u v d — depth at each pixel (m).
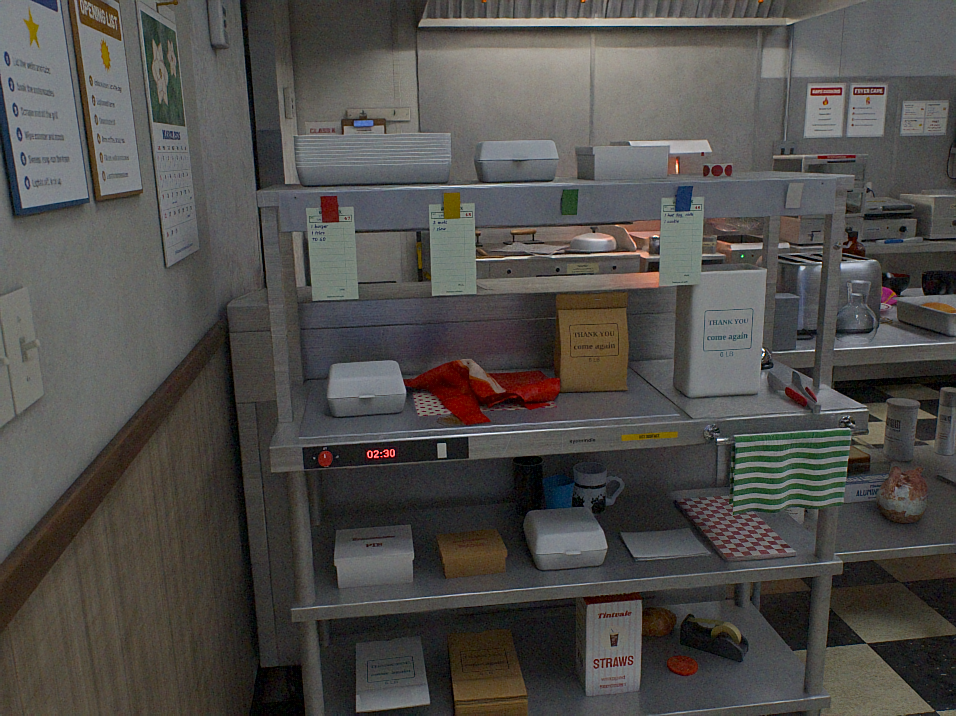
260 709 2.176
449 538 1.764
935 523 2.438
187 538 1.477
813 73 4.583
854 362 2.120
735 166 4.639
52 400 0.910
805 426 1.625
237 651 1.895
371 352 1.951
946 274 2.721
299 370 1.880
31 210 0.858
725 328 1.685
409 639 1.987
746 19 4.326
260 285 2.616
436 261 1.571
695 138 4.573
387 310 1.933
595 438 1.573
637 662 1.822
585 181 1.604
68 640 0.911
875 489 2.592
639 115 4.504
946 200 4.255
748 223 4.443
